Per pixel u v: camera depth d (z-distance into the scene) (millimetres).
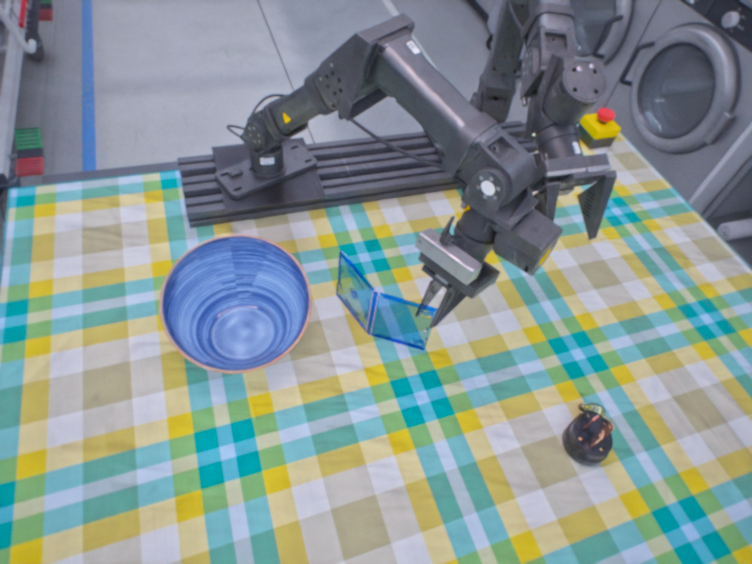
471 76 2889
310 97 750
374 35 617
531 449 775
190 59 2636
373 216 1037
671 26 1956
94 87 2394
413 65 628
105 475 678
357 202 1048
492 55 976
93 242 908
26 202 945
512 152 617
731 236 2001
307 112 786
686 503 755
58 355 772
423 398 804
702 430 833
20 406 719
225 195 956
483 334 893
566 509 727
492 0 3090
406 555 665
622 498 747
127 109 2327
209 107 2413
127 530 643
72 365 765
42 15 2290
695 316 982
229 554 641
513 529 702
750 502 769
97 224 934
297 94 778
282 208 996
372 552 662
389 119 2538
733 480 787
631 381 873
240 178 974
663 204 1180
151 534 643
